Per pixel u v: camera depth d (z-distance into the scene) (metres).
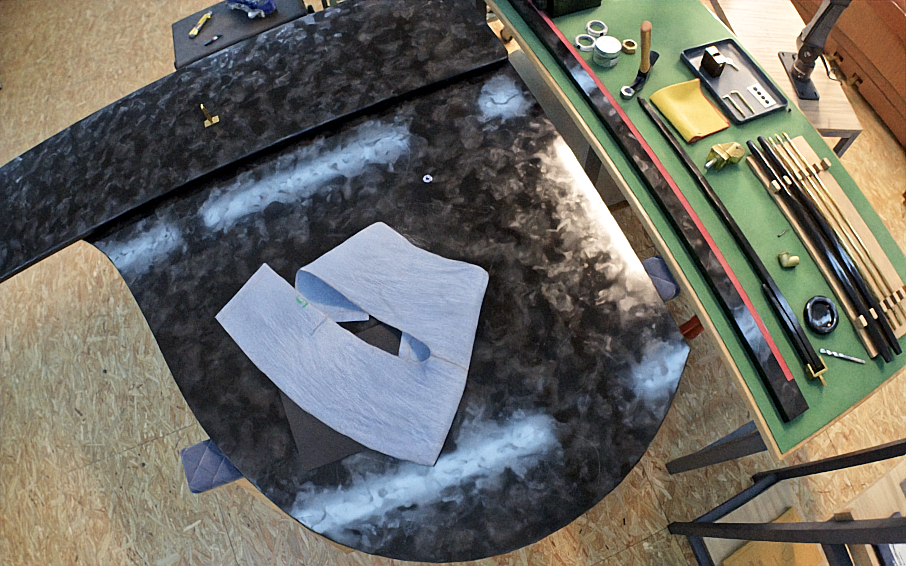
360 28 1.407
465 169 1.220
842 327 0.990
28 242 1.230
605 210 1.152
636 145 1.179
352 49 1.373
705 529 1.256
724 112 1.227
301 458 0.993
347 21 1.426
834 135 1.289
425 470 0.972
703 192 1.142
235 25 1.926
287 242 1.184
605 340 1.040
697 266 1.073
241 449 1.010
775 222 1.099
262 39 1.433
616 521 1.587
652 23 1.366
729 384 1.722
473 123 1.271
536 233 1.143
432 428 0.975
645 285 1.077
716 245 1.068
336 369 1.055
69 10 3.010
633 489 1.622
